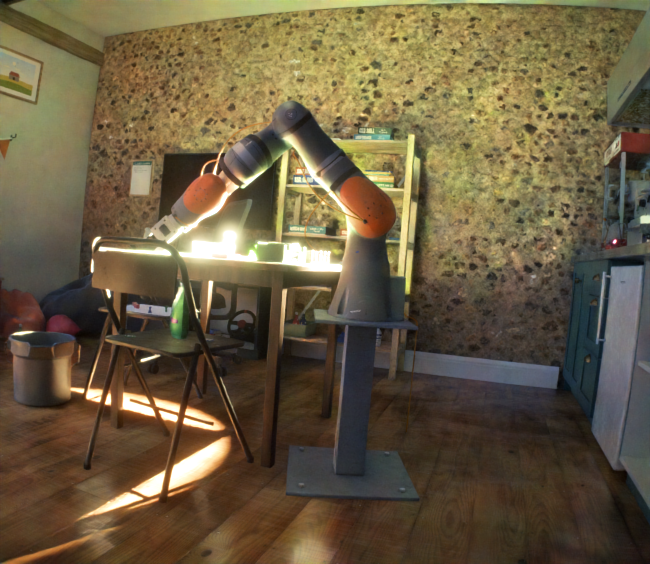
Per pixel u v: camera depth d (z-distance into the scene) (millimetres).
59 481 1519
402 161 3827
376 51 3860
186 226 1798
